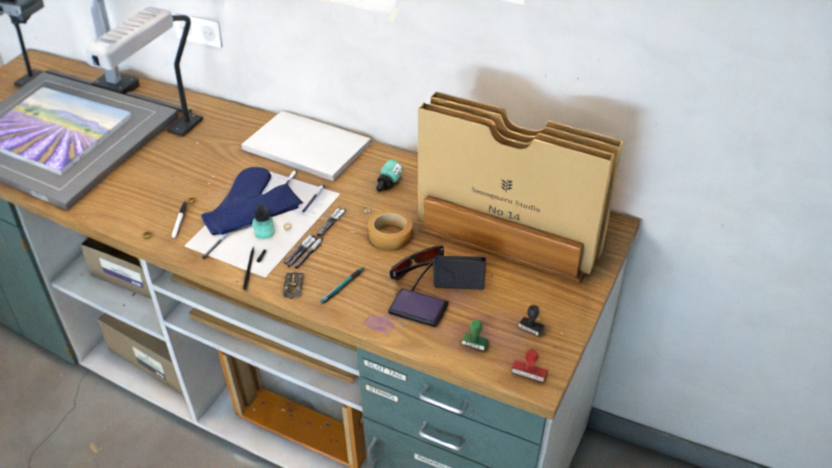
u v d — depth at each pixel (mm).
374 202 2043
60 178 2083
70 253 2451
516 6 1804
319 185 2094
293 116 2301
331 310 1769
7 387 2662
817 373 2038
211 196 2061
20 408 2597
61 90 2428
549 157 1686
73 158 2120
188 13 2270
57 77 2492
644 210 1989
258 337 2085
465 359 1669
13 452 2459
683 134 1809
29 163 2137
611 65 1788
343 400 1975
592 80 1834
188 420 2494
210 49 2320
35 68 2596
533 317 1686
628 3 1676
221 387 2553
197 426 2578
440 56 1983
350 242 1933
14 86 2510
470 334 1696
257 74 2298
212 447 2518
